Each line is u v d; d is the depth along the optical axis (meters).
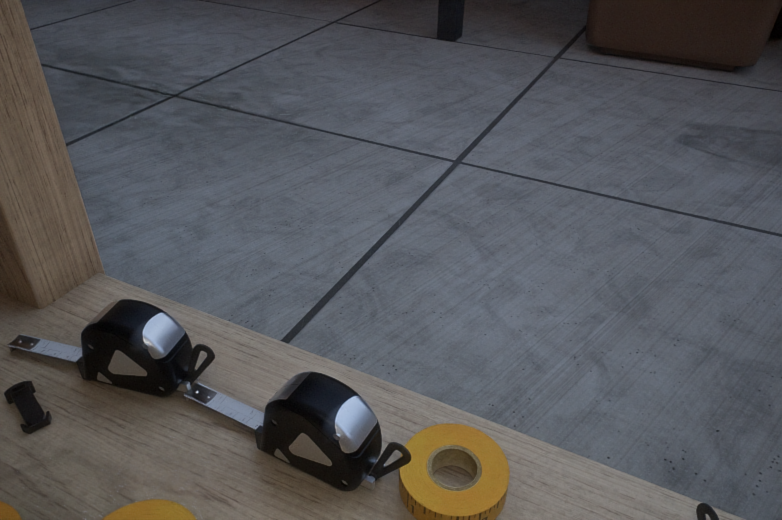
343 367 0.456
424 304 0.769
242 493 0.373
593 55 1.540
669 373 0.681
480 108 1.266
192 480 0.379
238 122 1.196
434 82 1.379
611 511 0.366
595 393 0.657
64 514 0.361
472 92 1.335
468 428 0.392
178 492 0.373
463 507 0.349
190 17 1.757
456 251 0.861
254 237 0.883
